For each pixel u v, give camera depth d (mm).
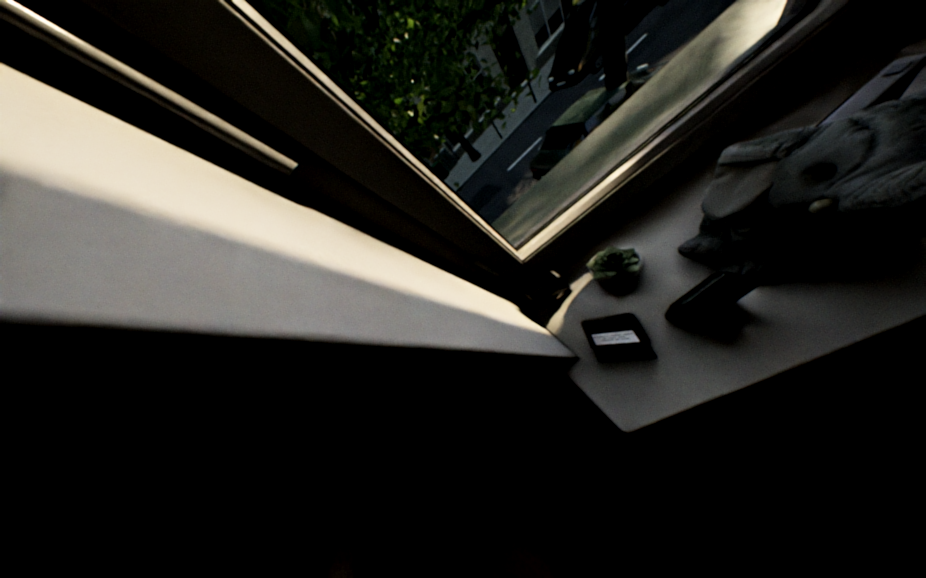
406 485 439
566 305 416
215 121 123
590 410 591
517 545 260
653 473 473
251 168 166
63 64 115
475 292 301
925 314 197
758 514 601
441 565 319
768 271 251
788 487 591
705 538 360
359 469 148
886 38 291
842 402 593
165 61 124
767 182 191
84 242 50
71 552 132
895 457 523
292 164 149
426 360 114
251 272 74
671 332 302
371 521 456
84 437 60
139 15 104
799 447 605
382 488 147
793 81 330
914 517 485
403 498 430
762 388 685
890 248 222
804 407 626
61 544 116
